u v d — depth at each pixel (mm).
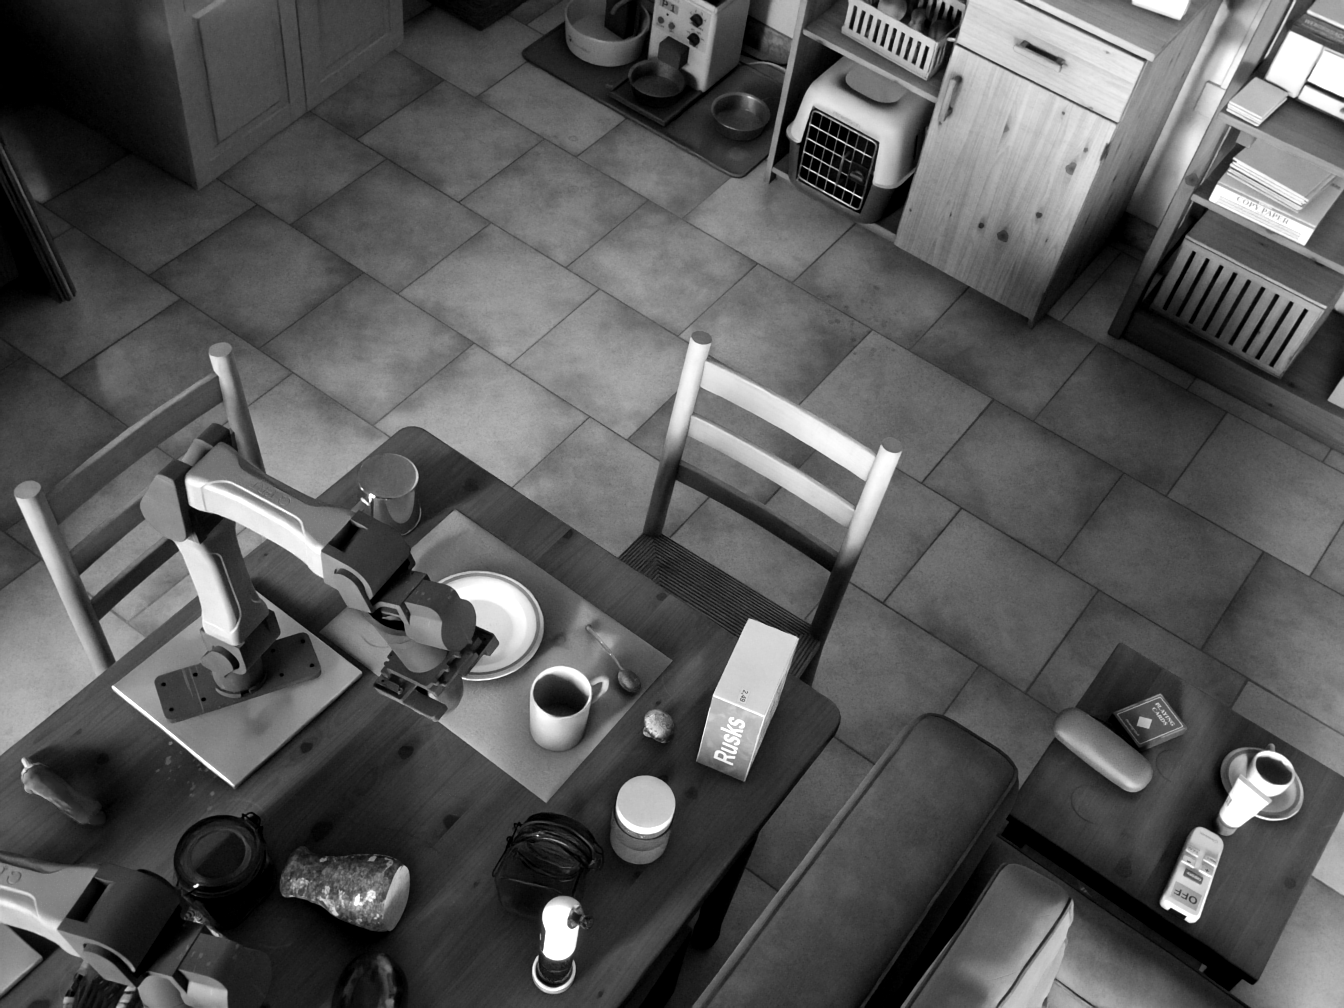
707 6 3939
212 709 2027
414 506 2221
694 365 2391
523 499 2310
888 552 3283
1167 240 3503
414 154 3881
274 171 3785
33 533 2108
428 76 4071
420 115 3973
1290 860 2305
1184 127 3692
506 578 2192
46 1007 1798
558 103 4065
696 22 3974
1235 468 3538
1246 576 3351
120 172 3720
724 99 4085
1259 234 3524
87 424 3254
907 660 3121
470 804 2000
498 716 2079
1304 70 3050
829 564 2494
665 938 1921
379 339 3491
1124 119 3274
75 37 3580
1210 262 3505
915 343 3674
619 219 3822
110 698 2038
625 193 3882
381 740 2042
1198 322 3618
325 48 3861
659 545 2660
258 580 2172
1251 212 3348
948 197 3620
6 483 3143
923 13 3588
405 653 1728
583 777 2041
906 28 3494
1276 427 3630
